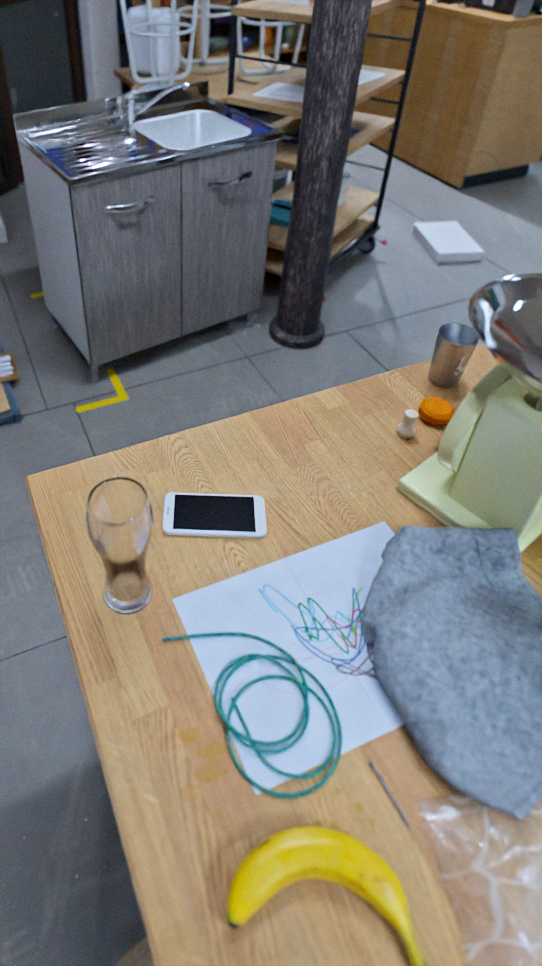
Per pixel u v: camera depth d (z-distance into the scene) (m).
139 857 0.599
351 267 3.048
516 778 0.641
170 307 2.330
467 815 0.613
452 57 3.533
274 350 2.538
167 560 0.859
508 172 3.817
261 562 0.853
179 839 0.610
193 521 0.898
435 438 1.032
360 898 0.572
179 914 0.566
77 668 0.747
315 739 0.677
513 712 0.685
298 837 0.582
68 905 1.178
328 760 0.657
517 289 0.818
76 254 2.023
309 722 0.691
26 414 2.262
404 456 1.002
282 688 0.720
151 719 0.697
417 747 0.661
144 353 2.535
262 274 2.480
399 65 3.932
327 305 2.787
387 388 1.134
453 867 0.589
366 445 1.023
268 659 0.741
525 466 0.774
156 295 2.262
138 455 1.015
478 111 3.455
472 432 0.823
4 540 1.832
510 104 3.480
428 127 3.828
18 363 2.500
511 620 0.751
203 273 2.318
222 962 0.540
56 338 2.630
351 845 0.577
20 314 2.780
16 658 1.554
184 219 2.136
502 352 0.758
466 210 3.523
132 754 0.670
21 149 2.194
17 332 2.670
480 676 0.694
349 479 0.966
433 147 3.829
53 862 1.230
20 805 1.307
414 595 0.765
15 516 1.901
